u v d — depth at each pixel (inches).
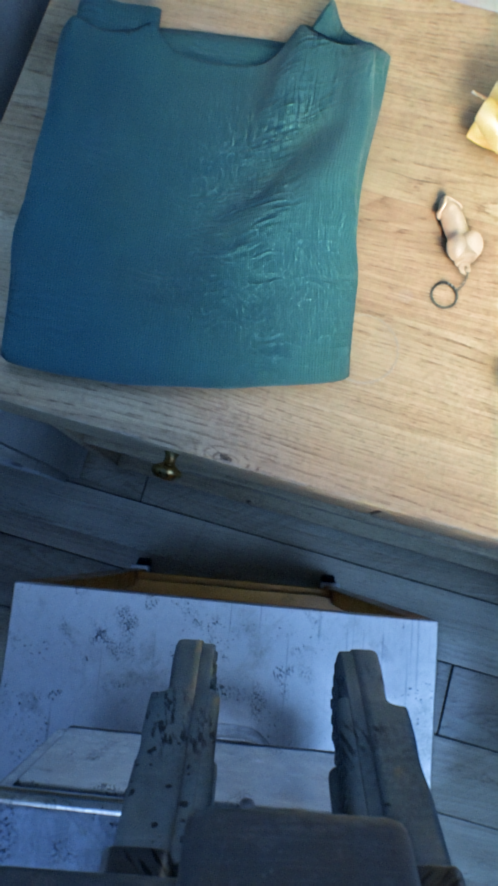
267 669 24.43
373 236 23.46
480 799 52.23
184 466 41.78
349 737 5.96
